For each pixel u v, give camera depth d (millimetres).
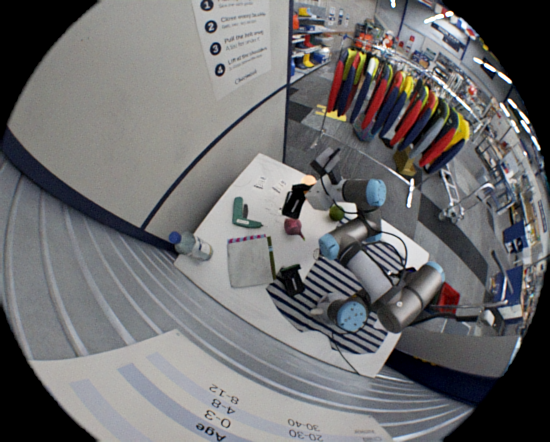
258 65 609
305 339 568
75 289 127
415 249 668
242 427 99
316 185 491
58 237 153
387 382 433
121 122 309
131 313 208
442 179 1595
